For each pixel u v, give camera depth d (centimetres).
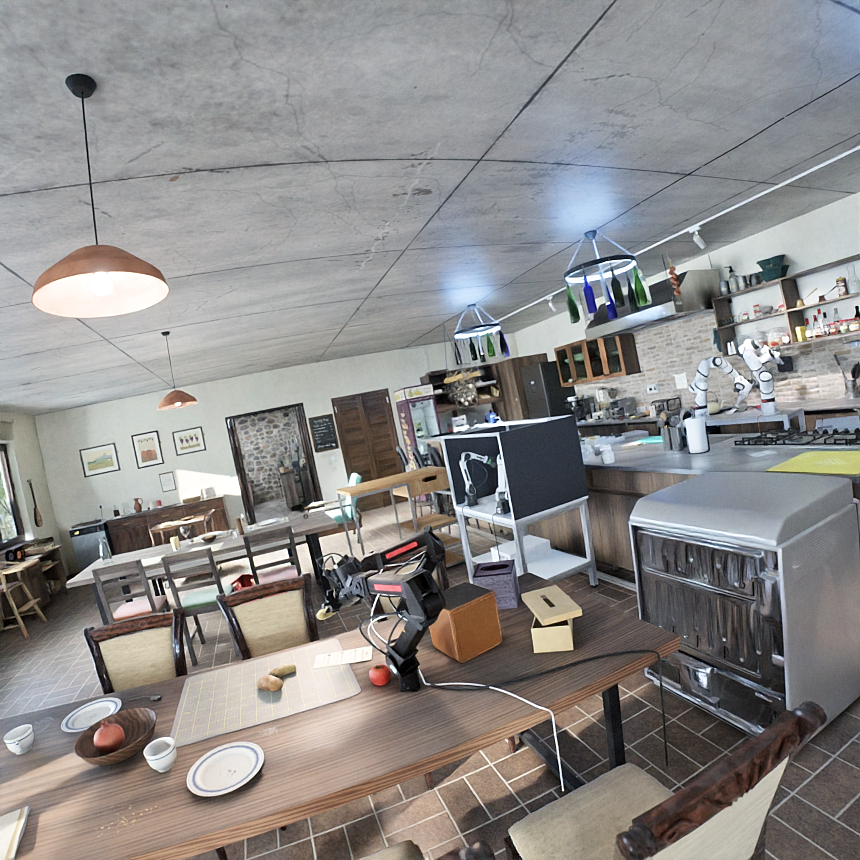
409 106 168.9
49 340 345.8
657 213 339.9
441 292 497.2
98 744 111.6
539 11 127.5
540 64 153.5
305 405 818.3
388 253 342.7
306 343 631.6
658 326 592.9
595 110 188.4
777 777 67.5
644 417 608.8
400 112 171.9
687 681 182.9
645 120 200.7
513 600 172.8
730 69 165.3
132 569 359.0
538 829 99.4
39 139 135.6
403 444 868.9
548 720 201.1
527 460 314.7
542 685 119.3
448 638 143.7
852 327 352.5
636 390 662.8
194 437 759.0
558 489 322.5
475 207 283.4
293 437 1278.8
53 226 190.2
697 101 187.6
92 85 119.2
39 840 85.4
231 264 295.6
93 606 516.3
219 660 330.1
